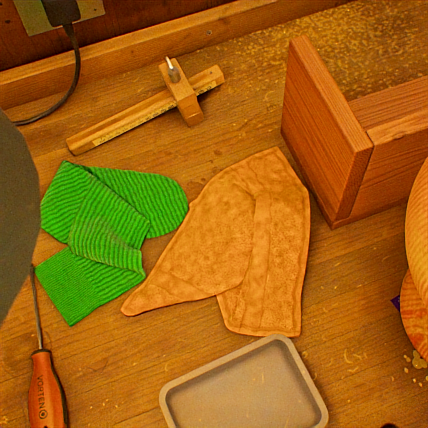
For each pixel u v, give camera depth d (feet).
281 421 1.838
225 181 2.209
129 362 1.944
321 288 2.039
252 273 1.948
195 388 1.889
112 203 2.142
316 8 2.599
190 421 1.847
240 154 2.299
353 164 1.739
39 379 1.832
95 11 2.157
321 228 2.143
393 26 2.574
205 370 1.853
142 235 2.113
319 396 1.805
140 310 1.971
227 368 1.903
